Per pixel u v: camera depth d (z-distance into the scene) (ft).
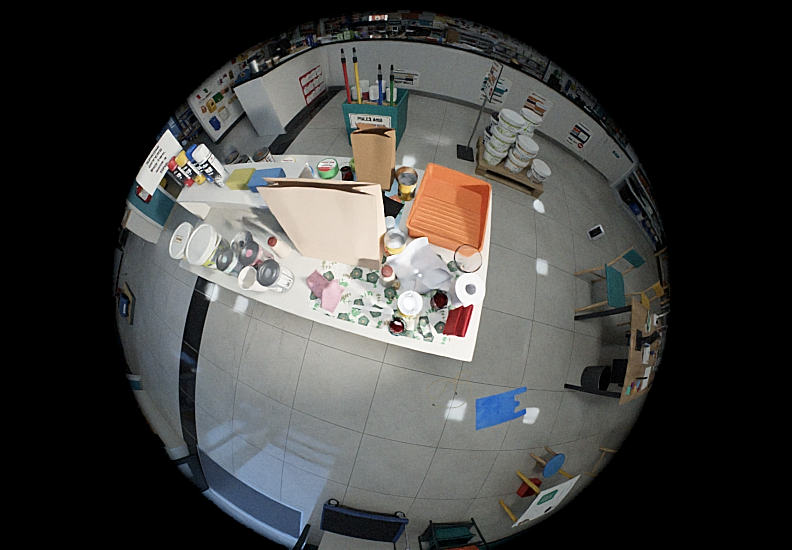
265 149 2.501
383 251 2.440
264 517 2.923
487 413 4.245
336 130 6.421
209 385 4.235
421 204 2.509
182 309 4.747
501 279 5.062
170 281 4.974
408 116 6.667
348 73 6.321
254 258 2.033
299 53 3.816
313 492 3.608
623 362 3.778
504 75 4.554
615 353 4.456
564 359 4.525
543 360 4.544
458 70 5.218
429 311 2.296
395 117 4.624
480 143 5.728
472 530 3.038
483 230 2.280
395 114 4.517
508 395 4.345
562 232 5.493
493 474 3.766
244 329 4.685
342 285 2.362
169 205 5.290
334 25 6.013
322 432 4.132
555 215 5.649
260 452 3.850
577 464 3.416
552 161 6.421
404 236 2.147
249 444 3.884
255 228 2.552
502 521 3.033
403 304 1.982
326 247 2.060
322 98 7.242
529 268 5.151
